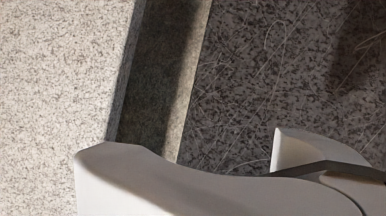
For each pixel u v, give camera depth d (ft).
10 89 1.917
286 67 0.935
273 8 0.927
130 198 0.471
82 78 1.901
